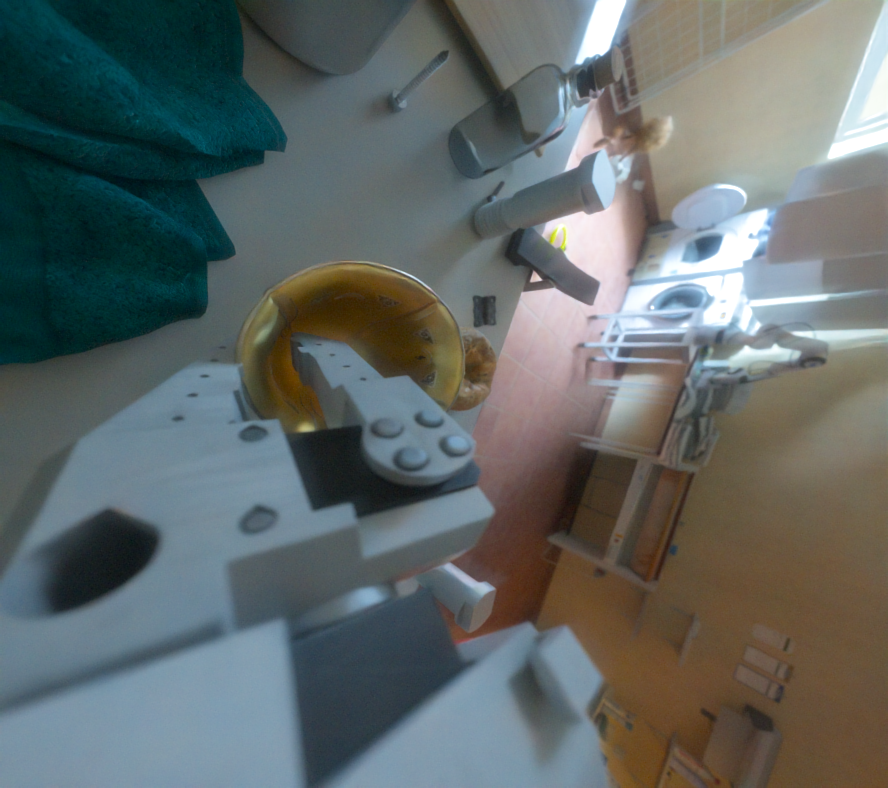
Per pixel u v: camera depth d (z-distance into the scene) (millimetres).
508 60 208
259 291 151
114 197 96
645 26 1673
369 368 91
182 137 100
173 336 133
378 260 191
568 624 3087
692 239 2701
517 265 286
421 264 214
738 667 2272
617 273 2711
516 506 2413
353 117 161
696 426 2425
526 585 3031
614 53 144
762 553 2338
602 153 170
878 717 1865
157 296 111
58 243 96
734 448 2585
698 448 2386
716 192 2259
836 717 1959
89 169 94
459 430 62
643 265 2909
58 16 69
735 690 2263
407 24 169
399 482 54
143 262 109
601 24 292
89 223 97
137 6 92
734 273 2417
